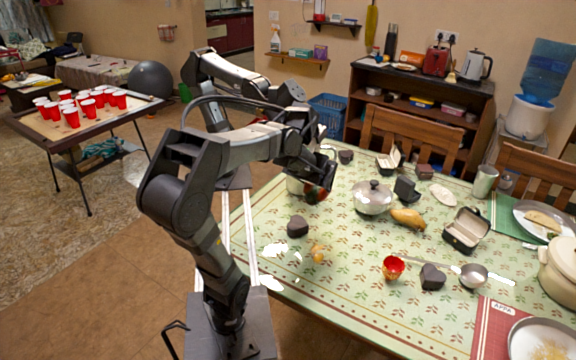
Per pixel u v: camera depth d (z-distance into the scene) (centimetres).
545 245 90.9
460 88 197.2
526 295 76.1
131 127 328.8
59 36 517.4
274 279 80.1
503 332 66.5
